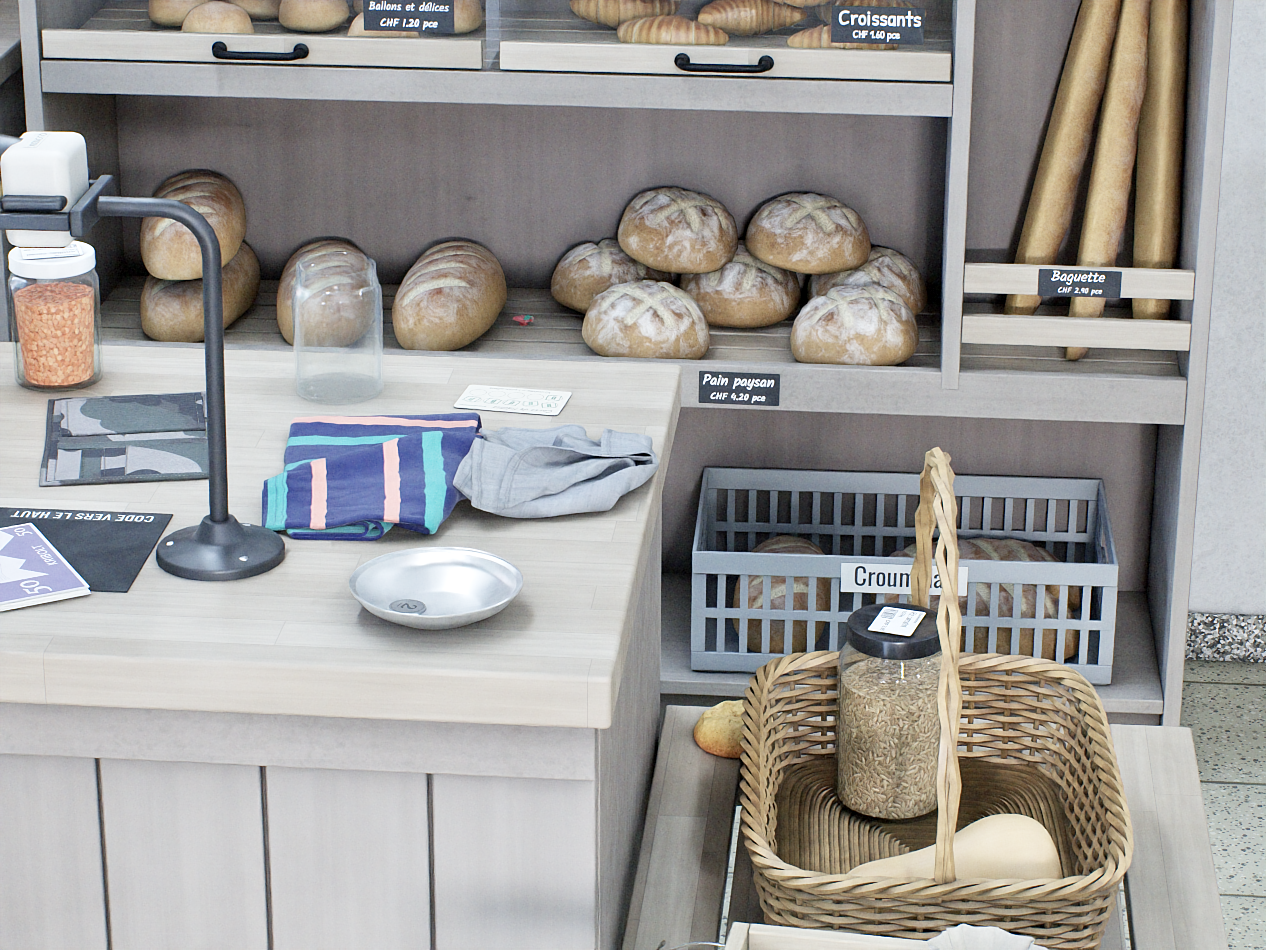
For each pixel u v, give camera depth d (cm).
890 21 371.9
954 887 233.9
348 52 378.5
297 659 217.7
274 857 229.4
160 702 218.9
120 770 227.8
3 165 221.8
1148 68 399.5
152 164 422.7
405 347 397.0
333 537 237.6
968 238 416.5
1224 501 429.8
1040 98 408.8
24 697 219.7
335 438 255.0
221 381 229.2
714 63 375.1
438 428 256.2
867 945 209.4
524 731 221.7
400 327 396.9
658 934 246.5
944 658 232.4
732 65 371.5
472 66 377.8
